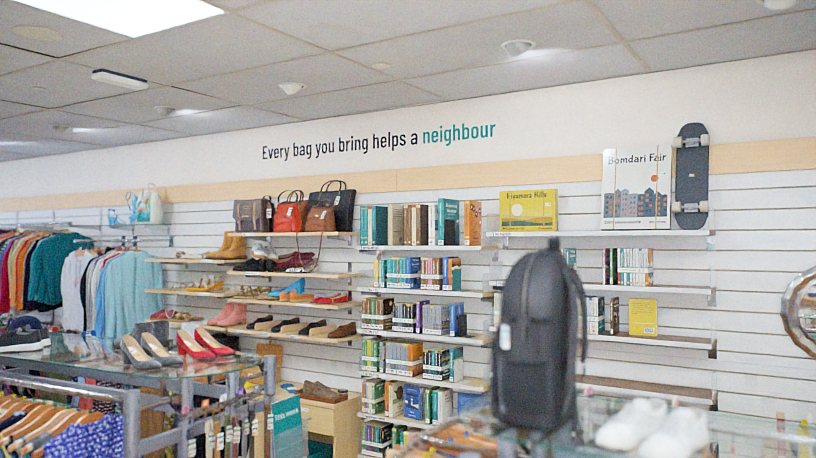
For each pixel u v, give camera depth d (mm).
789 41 2792
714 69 3127
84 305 5054
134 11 2391
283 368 4635
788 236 2936
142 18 2465
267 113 4321
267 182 4729
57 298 5562
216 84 3520
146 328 2944
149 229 5505
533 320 1702
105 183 5894
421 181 3998
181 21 2497
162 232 5409
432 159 3991
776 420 2954
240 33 2643
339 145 4398
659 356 3231
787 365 2933
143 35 2662
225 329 4566
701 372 3125
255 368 4531
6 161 6874
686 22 2534
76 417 2418
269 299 4343
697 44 2821
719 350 3094
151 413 3185
